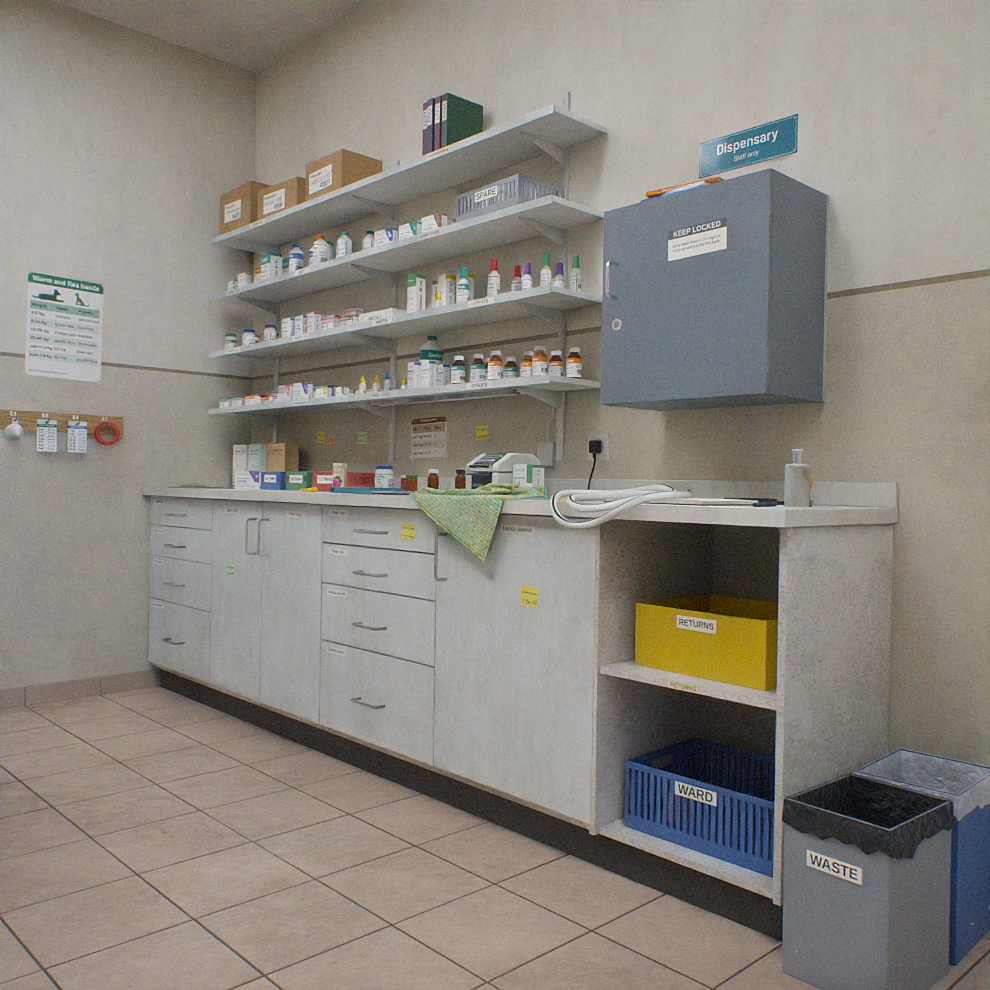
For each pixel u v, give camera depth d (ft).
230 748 10.511
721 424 8.295
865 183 7.345
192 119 13.796
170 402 13.637
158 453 13.526
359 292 12.426
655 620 7.137
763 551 7.939
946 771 6.770
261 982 5.637
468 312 9.877
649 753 7.474
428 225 10.327
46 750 10.320
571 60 9.649
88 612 12.878
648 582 7.644
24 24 12.180
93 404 12.873
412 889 6.954
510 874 7.249
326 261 11.503
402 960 5.923
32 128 12.268
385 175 10.615
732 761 7.685
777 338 7.037
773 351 7.000
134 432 13.276
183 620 12.558
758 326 6.994
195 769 9.732
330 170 11.651
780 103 7.893
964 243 6.798
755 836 7.074
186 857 7.472
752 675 6.485
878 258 7.265
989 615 6.656
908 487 7.081
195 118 13.828
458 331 10.937
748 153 8.110
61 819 8.255
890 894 5.348
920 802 5.999
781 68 7.888
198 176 13.877
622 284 7.954
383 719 9.229
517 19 10.241
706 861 6.618
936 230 6.944
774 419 7.912
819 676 6.370
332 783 9.355
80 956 5.916
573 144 9.547
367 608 9.441
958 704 6.807
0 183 12.014
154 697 12.890
